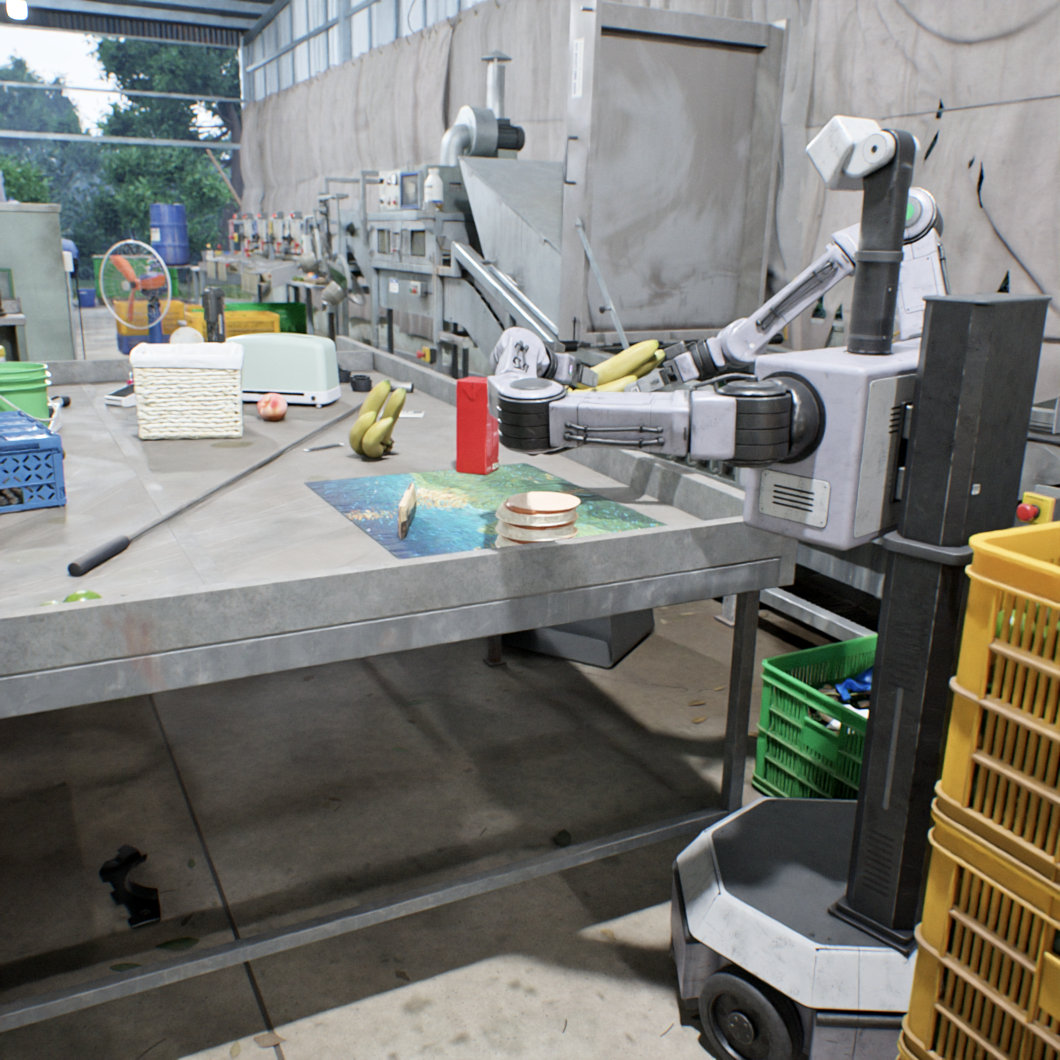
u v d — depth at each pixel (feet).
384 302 19.999
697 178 13.868
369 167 34.001
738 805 6.336
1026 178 12.738
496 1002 5.553
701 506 6.265
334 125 36.315
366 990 5.621
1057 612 3.058
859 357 4.631
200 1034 5.292
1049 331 12.728
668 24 12.864
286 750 8.190
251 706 8.931
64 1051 5.166
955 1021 3.562
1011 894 3.289
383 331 35.118
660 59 13.141
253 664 4.376
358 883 6.541
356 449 7.730
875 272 4.622
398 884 6.539
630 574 5.161
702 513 6.262
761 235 14.094
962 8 13.261
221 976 5.705
